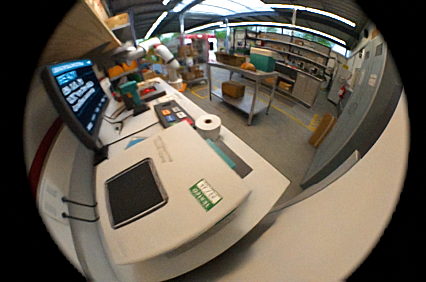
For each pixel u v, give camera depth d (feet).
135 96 1.699
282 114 7.075
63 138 0.430
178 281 0.506
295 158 4.486
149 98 2.189
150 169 0.508
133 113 1.851
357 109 1.465
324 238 0.184
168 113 1.641
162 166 0.526
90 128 0.602
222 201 0.413
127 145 1.266
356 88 1.719
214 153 0.591
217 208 0.392
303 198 0.761
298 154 4.635
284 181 0.971
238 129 5.925
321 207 0.392
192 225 0.339
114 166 0.497
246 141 5.313
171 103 1.953
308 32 10.830
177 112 1.715
